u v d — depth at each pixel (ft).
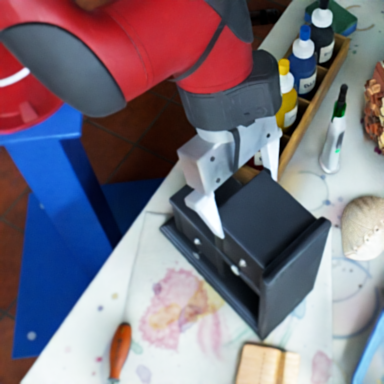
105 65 1.508
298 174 3.194
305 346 2.627
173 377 2.511
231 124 1.968
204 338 2.624
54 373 2.490
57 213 4.284
